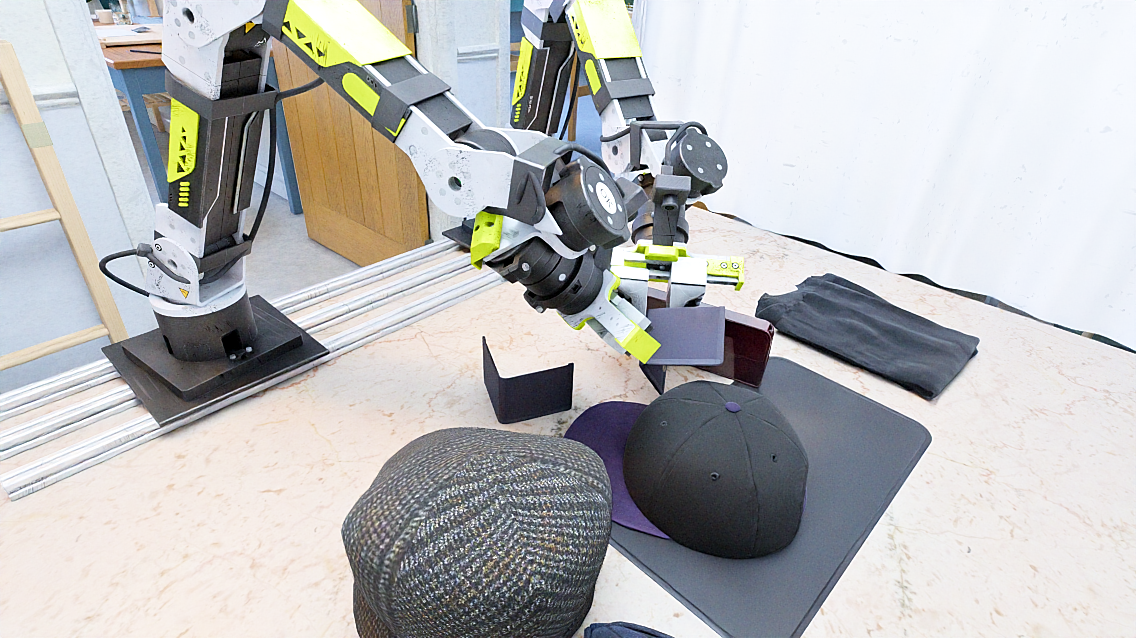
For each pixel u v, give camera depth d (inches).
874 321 33.66
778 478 20.66
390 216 88.78
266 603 18.96
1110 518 23.84
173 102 20.20
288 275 96.87
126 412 25.90
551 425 26.66
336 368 29.28
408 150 18.28
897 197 40.86
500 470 15.65
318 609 18.89
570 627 16.68
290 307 33.12
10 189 47.27
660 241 25.68
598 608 19.43
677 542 21.63
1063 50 32.46
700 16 44.56
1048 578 21.32
